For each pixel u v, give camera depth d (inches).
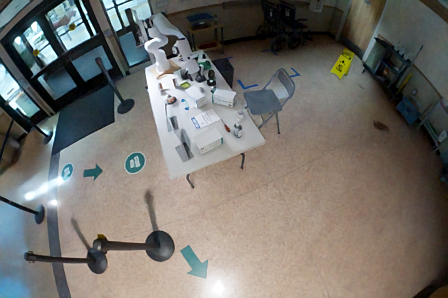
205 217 68.21
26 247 55.69
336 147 80.08
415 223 52.64
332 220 63.09
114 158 83.80
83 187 76.22
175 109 58.03
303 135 84.54
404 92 92.10
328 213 64.81
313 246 58.94
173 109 58.10
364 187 68.25
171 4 88.28
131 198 73.08
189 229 66.05
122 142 88.45
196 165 47.53
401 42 72.82
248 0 101.05
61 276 51.63
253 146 49.80
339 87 102.99
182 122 55.04
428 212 52.71
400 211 58.50
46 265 52.97
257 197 71.04
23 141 99.19
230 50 126.60
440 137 61.11
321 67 114.54
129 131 91.81
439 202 52.65
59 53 78.09
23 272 46.29
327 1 111.20
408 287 35.55
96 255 58.16
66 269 54.11
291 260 57.34
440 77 48.80
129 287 53.57
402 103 83.20
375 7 77.23
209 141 47.05
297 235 61.98
